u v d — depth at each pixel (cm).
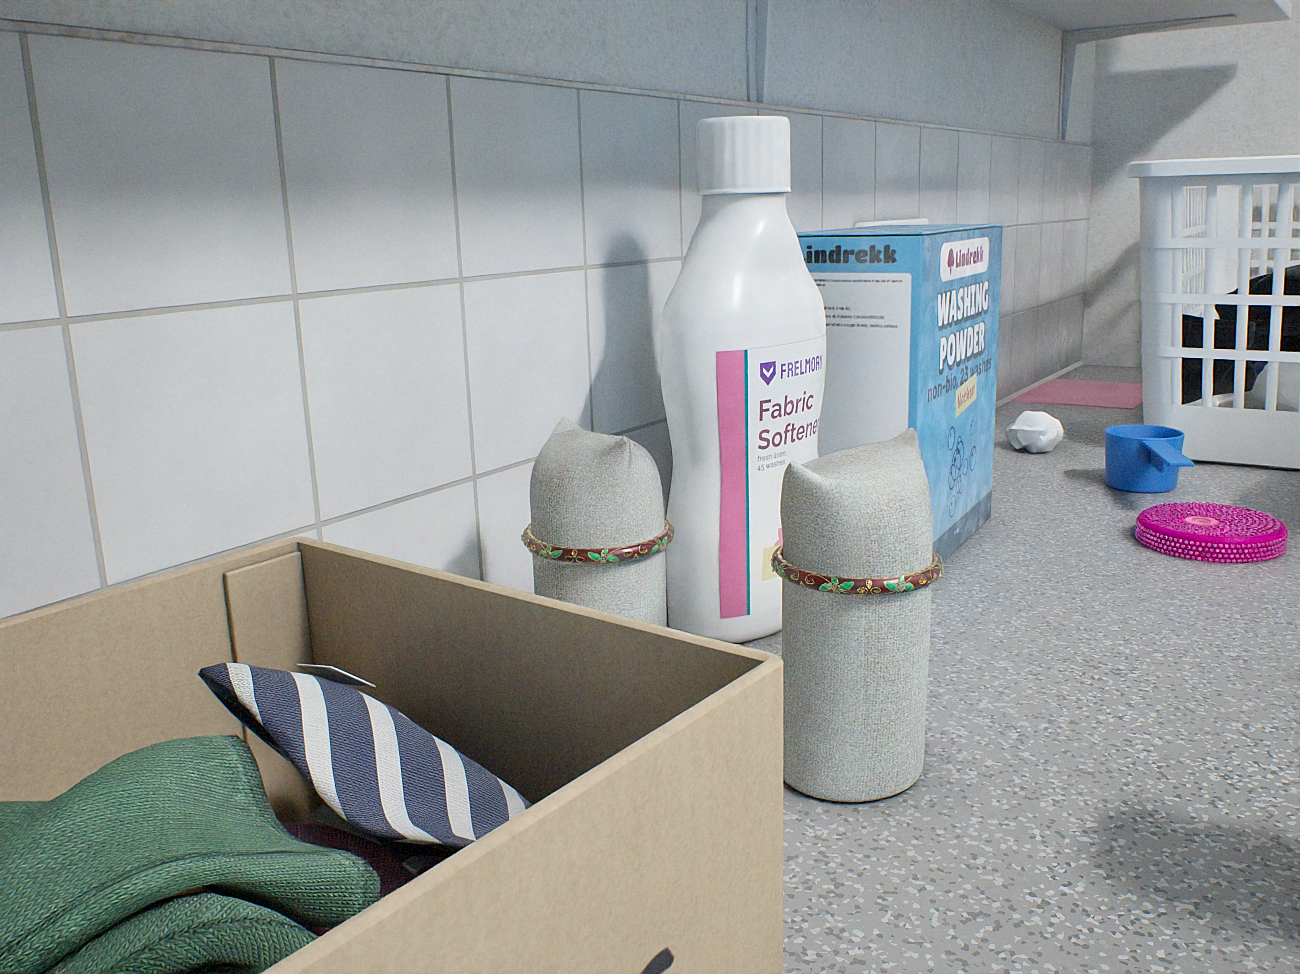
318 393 48.5
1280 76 138.1
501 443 58.7
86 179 39.1
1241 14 125.6
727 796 24.7
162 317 42.1
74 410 39.7
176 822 22.4
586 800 20.6
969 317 73.1
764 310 57.2
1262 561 71.6
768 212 57.6
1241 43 139.7
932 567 43.2
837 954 35.5
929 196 103.9
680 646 27.6
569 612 29.8
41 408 38.7
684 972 24.1
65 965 18.8
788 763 45.5
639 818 22.1
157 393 42.3
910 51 98.7
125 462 41.5
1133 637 60.1
